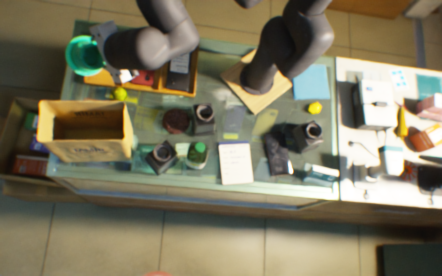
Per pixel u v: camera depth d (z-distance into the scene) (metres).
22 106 1.691
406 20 2.699
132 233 1.967
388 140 1.304
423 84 1.395
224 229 2.060
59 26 2.206
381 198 1.239
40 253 1.863
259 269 2.036
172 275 1.947
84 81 1.141
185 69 1.221
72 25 2.222
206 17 2.403
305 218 1.938
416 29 2.688
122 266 1.915
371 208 1.391
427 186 1.276
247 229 2.083
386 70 1.383
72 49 0.822
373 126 1.244
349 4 2.543
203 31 2.372
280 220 2.131
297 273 2.067
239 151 1.183
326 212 1.606
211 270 1.989
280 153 1.206
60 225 1.914
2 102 2.028
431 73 1.417
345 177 1.236
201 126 1.108
